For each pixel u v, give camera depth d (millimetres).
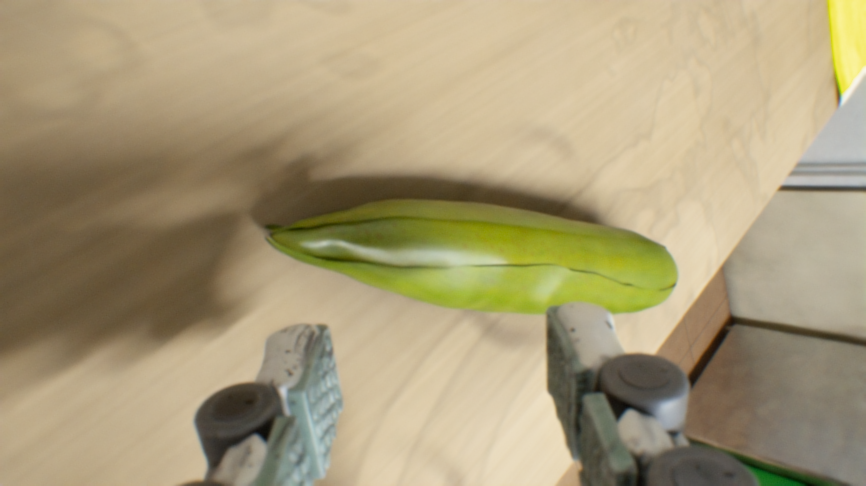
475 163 214
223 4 150
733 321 2235
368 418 191
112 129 136
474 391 223
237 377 160
